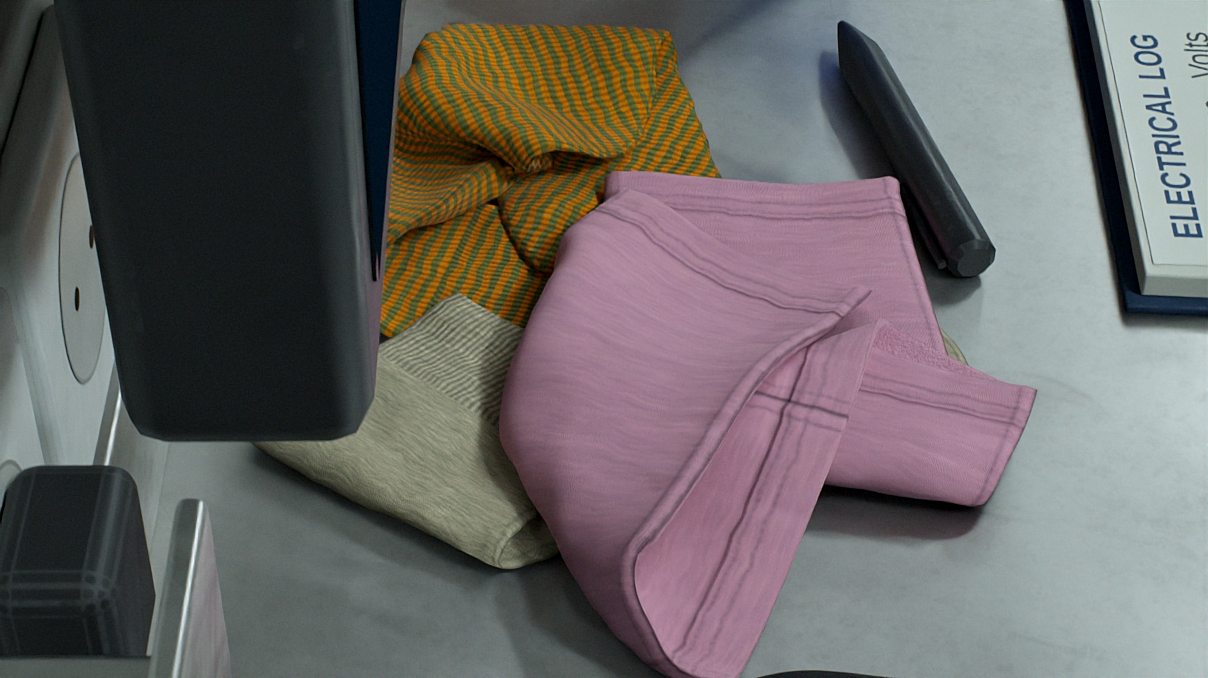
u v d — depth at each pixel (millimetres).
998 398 676
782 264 732
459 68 780
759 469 647
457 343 697
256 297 308
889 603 631
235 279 306
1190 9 834
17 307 461
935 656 617
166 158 292
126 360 317
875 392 678
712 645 611
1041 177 777
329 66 286
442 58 781
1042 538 651
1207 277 721
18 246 452
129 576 427
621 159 775
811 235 744
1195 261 725
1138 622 627
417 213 719
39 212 466
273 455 660
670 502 610
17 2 498
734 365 659
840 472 652
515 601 629
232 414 322
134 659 230
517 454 649
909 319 709
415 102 764
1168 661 617
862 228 745
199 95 286
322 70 286
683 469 621
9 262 453
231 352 315
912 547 647
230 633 618
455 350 694
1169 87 797
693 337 682
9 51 485
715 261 724
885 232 743
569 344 668
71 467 435
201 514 215
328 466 653
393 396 675
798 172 777
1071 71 825
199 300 308
